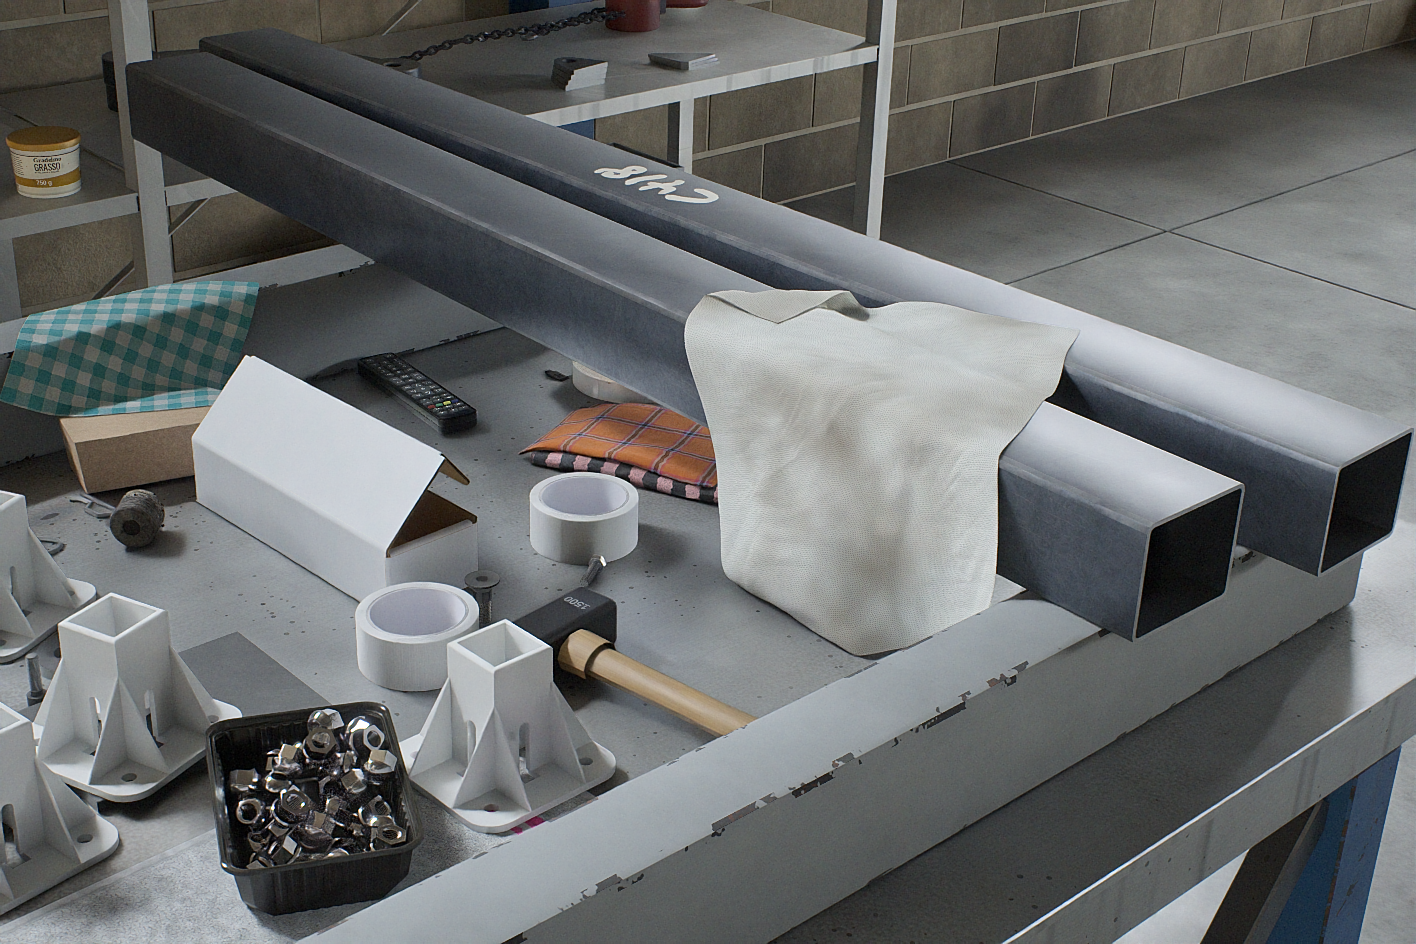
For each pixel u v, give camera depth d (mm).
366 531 1659
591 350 1857
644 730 1531
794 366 1642
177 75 2419
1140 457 1498
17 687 1557
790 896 1297
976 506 1512
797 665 1626
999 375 1669
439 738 1453
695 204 2024
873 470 1592
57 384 1894
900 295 1801
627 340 1809
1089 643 1453
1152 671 1535
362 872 1307
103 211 3174
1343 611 1740
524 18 4421
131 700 1418
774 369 1655
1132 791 1478
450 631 1568
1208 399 1605
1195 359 1683
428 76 3932
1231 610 1592
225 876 1343
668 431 1985
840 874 1330
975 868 1386
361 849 1346
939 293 1809
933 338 1737
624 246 1899
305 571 1743
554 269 1868
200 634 1639
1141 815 1450
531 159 2149
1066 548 1460
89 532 1796
